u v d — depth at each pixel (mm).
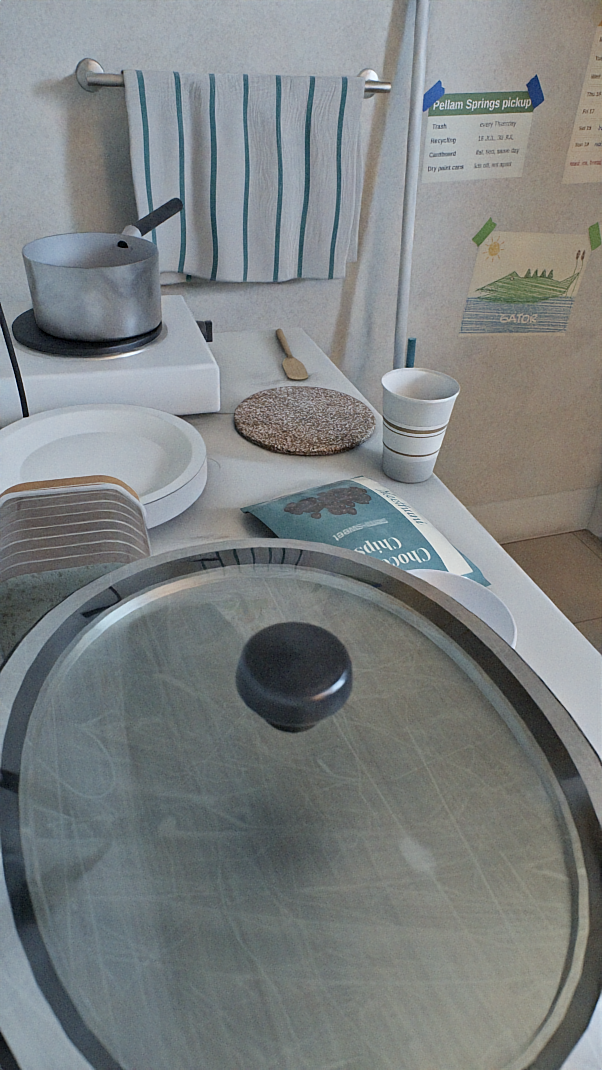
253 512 711
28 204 1176
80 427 804
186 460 741
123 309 856
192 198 1189
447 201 1396
